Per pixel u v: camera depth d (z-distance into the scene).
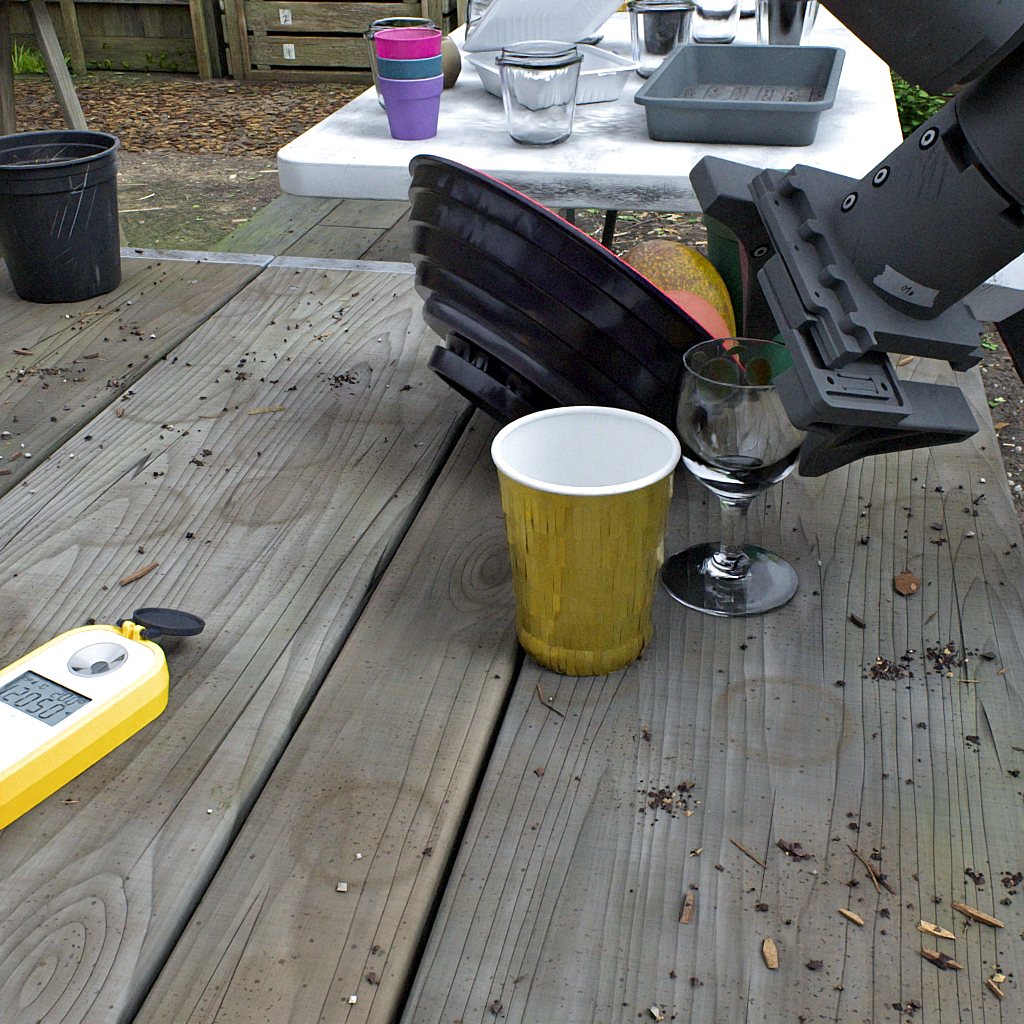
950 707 0.519
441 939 0.420
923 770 0.487
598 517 0.494
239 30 5.637
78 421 0.776
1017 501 2.286
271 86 5.648
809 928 0.421
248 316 0.924
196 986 0.406
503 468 0.503
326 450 0.733
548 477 0.560
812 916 0.425
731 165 0.491
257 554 0.635
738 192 0.484
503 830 0.463
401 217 3.896
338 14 5.529
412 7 5.448
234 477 0.707
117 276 0.978
